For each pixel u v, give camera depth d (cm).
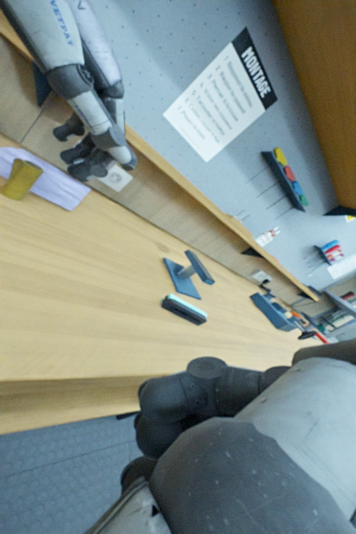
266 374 9.6
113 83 19.8
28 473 57.4
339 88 48.5
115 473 69.5
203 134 58.7
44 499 55.5
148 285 33.3
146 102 50.1
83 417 61.0
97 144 22.8
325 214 98.4
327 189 87.0
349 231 115.8
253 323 55.5
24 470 57.4
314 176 80.0
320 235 111.8
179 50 44.7
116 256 34.4
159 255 50.5
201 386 9.8
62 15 14.5
